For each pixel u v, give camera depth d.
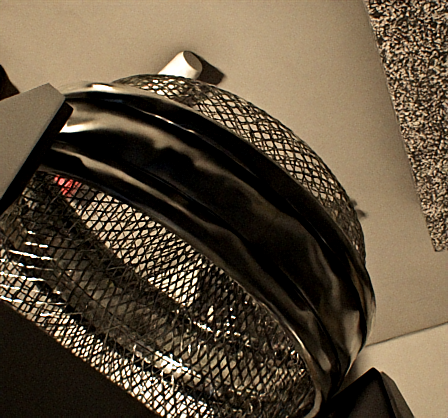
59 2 0.353
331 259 0.106
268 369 0.102
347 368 0.118
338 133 0.422
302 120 0.414
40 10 0.356
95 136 0.103
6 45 0.370
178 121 0.103
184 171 0.099
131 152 0.100
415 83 0.346
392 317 0.561
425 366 0.610
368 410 0.118
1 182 0.068
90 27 0.364
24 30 0.364
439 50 0.333
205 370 0.156
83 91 0.112
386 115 0.413
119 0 0.354
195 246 0.097
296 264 0.101
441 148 0.377
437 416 0.578
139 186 0.098
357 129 0.420
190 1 0.356
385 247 0.499
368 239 0.492
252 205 0.100
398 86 0.347
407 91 0.349
